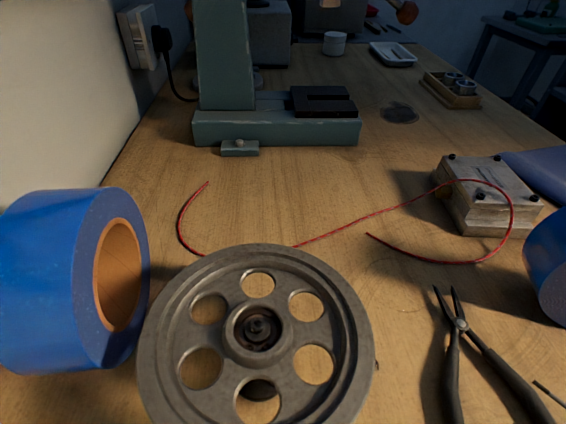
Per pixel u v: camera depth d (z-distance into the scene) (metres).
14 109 0.289
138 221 0.276
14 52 0.291
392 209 0.399
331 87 0.559
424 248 0.350
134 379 0.242
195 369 0.249
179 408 0.169
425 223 0.381
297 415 0.172
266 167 0.466
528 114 2.188
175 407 0.169
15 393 0.234
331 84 0.731
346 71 0.803
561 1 2.199
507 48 2.387
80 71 0.395
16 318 0.169
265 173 0.454
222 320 0.213
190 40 1.018
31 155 0.309
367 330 0.200
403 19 0.497
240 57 0.450
